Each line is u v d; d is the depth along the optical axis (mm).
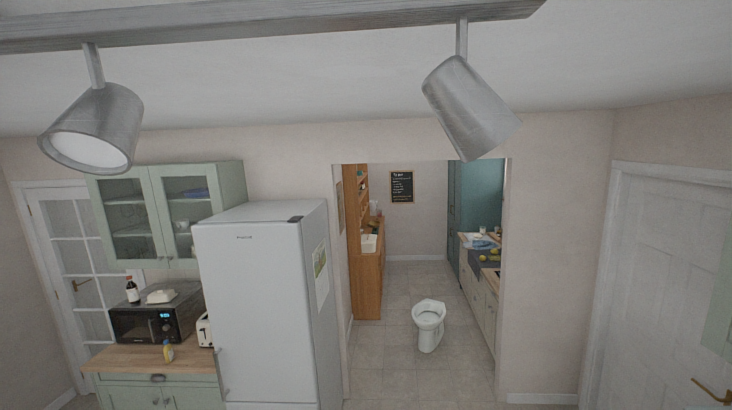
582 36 425
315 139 1985
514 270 2110
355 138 1967
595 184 1939
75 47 251
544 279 2112
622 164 1763
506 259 2095
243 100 879
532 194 1979
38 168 2158
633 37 440
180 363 1758
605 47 486
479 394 2448
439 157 1961
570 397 2305
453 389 2507
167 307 1896
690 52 541
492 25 368
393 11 211
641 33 423
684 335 1485
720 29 420
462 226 3950
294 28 230
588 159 1906
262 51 431
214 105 957
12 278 2215
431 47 446
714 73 766
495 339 2613
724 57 592
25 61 430
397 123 1928
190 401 1834
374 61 511
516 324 2207
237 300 1566
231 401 1738
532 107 1511
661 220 1597
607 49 498
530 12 219
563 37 426
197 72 534
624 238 1859
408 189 4944
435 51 467
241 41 386
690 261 1441
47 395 2412
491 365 2752
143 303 1954
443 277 4531
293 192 2079
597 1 313
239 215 1652
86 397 2586
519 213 2014
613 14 349
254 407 1724
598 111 1837
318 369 1736
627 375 1870
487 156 1941
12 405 2195
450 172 4580
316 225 1781
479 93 213
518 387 2331
